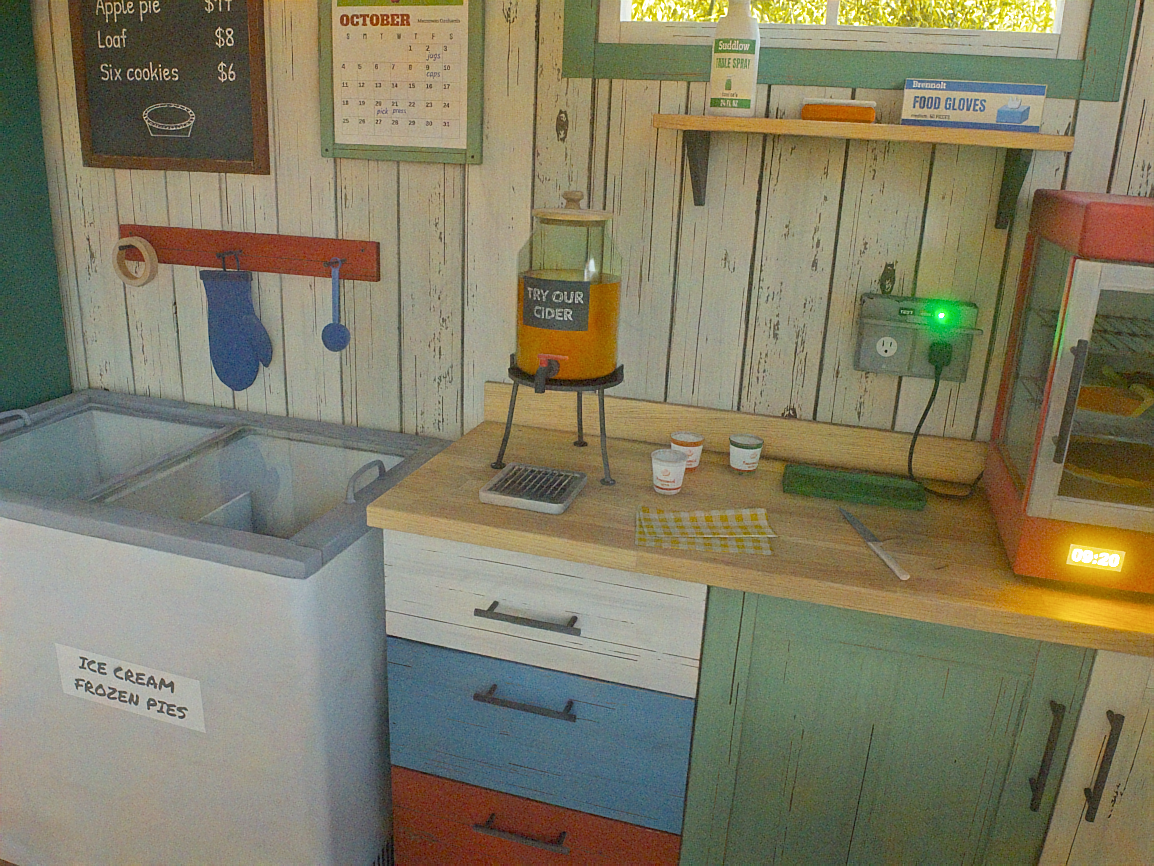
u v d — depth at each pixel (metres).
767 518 1.416
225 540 1.370
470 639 1.461
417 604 1.471
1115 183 1.428
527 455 1.670
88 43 1.889
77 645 1.509
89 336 2.123
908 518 1.460
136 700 1.504
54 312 2.063
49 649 1.534
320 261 1.865
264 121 1.816
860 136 1.357
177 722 1.489
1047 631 1.166
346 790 1.530
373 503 1.429
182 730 1.492
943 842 1.329
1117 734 1.154
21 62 1.880
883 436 1.635
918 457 1.627
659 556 1.298
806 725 1.339
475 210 1.757
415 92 1.714
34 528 1.460
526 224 1.736
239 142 1.851
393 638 1.506
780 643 1.314
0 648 1.574
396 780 1.595
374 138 1.764
